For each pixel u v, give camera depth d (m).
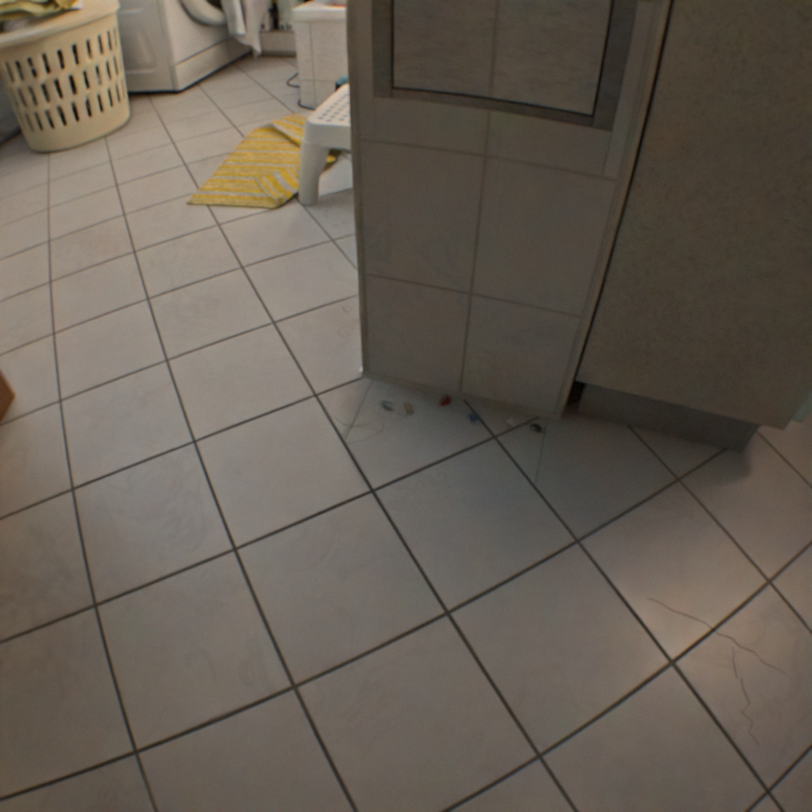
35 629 0.644
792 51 0.427
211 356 0.980
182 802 0.523
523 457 0.842
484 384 0.890
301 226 1.261
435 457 0.842
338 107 1.251
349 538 0.753
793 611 0.666
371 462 0.835
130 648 0.639
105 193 1.415
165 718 0.585
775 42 0.428
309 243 1.214
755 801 0.509
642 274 0.673
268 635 0.661
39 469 0.813
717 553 0.730
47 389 0.927
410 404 0.908
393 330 0.863
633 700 0.604
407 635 0.666
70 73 1.472
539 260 0.701
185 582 0.703
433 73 0.561
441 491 0.803
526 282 0.731
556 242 0.675
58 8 1.284
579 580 0.711
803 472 0.819
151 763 0.548
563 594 0.699
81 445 0.846
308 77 1.719
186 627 0.662
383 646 0.657
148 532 0.749
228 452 0.843
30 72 1.412
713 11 0.430
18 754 0.534
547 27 0.491
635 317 0.722
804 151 0.493
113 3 1.479
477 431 0.874
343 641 0.659
